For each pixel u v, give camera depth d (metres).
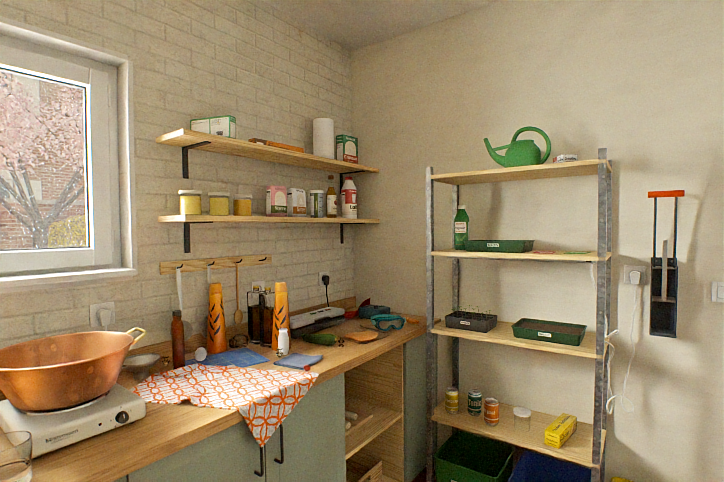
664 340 1.570
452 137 2.092
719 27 1.421
